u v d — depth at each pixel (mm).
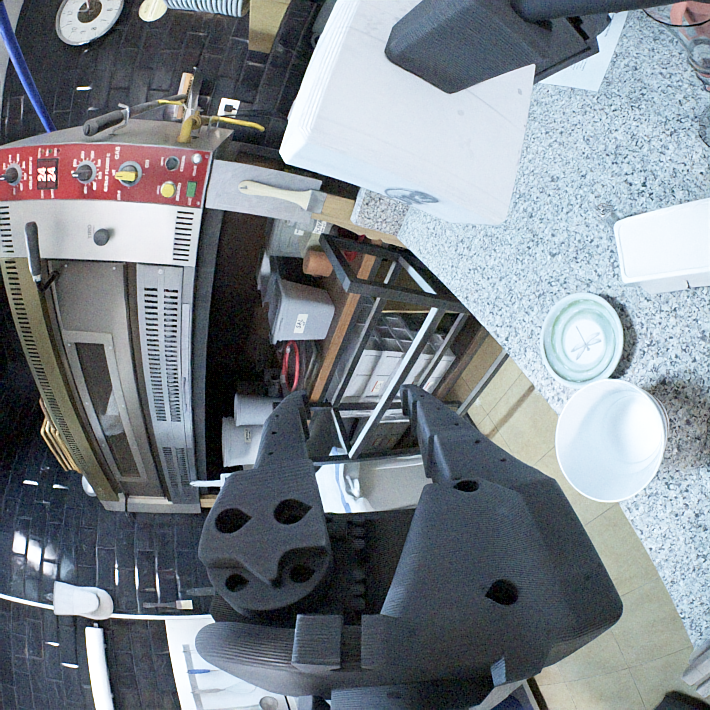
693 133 134
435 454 82
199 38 795
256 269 1563
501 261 385
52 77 596
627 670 486
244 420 1405
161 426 877
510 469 63
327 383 1210
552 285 315
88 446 831
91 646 678
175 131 663
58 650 595
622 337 222
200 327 766
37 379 603
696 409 165
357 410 1434
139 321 632
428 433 84
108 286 567
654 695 328
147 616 887
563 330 294
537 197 326
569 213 288
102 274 544
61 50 529
